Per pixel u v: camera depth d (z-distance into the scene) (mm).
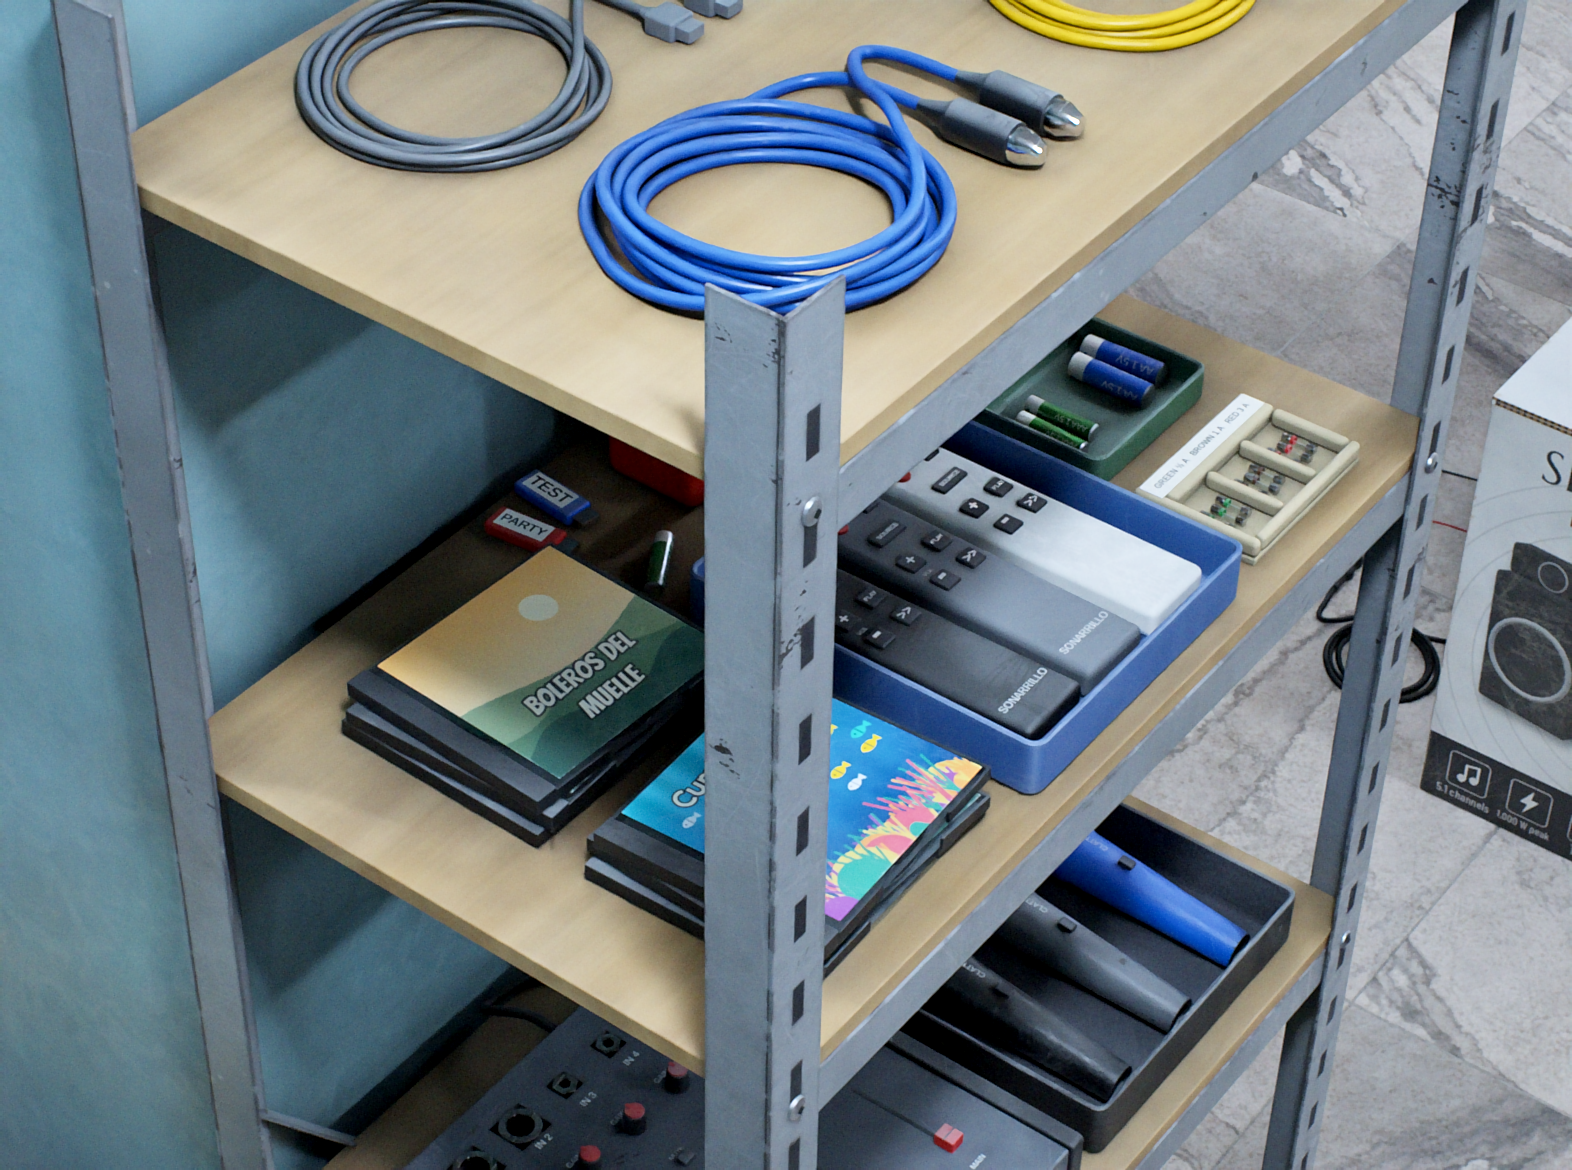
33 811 1712
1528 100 4429
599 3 1442
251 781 1533
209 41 1393
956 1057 1870
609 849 1467
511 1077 1810
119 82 1290
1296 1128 2087
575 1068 1816
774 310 1248
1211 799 3365
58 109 1362
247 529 1556
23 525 1562
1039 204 1322
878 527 1648
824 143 1337
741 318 1133
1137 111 1378
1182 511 1677
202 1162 1805
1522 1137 3021
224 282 1467
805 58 1408
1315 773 3397
